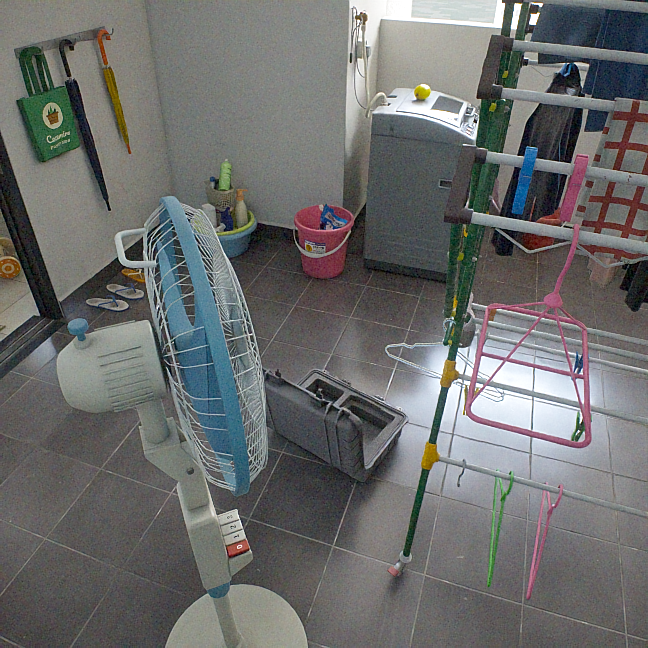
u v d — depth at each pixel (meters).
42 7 2.129
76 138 2.403
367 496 1.850
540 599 1.561
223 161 3.121
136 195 3.010
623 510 1.344
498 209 1.581
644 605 1.540
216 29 2.679
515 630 1.489
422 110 2.523
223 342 0.569
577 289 2.907
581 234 0.698
